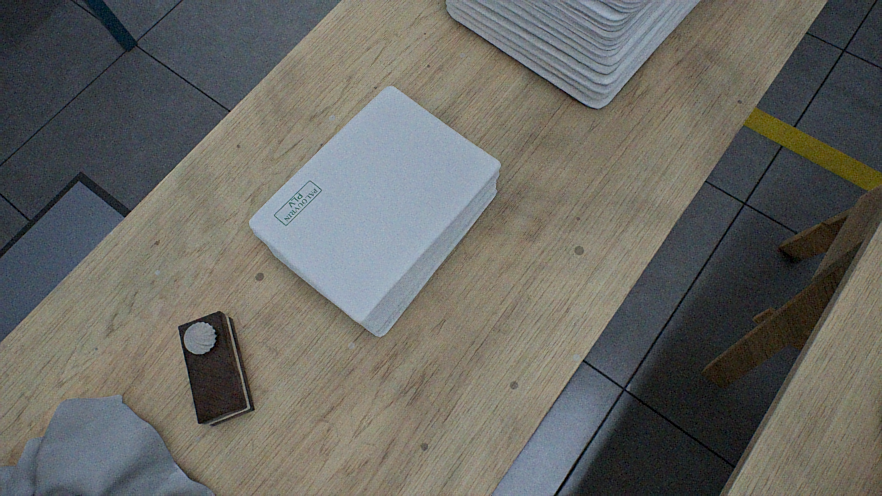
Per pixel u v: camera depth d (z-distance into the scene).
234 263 0.777
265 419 0.701
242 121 0.857
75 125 1.807
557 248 0.754
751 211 1.559
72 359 0.744
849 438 0.651
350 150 0.721
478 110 0.837
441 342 0.720
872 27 1.742
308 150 0.832
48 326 0.762
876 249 0.726
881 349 0.683
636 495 1.332
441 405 0.693
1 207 1.719
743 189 1.583
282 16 1.908
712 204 1.574
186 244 0.791
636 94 0.829
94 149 1.770
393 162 0.711
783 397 0.671
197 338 0.678
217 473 0.682
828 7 1.778
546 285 0.737
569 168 0.794
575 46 0.740
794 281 1.484
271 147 0.838
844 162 1.591
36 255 1.644
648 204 0.768
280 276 0.766
